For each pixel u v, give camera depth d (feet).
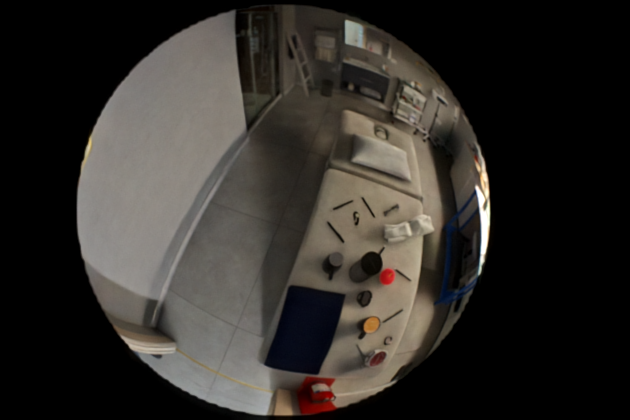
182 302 4.352
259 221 5.553
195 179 4.853
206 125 4.451
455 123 5.934
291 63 7.964
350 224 3.199
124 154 2.277
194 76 3.098
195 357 3.497
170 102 2.888
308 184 6.145
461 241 4.086
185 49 2.176
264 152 6.844
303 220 5.555
